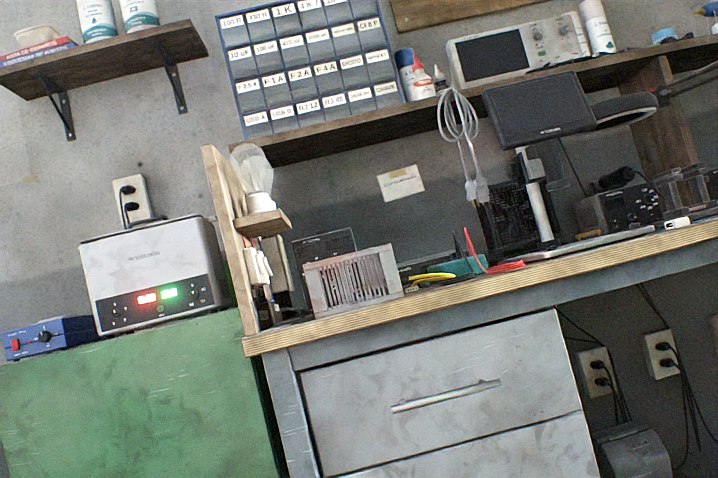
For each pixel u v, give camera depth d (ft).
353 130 4.714
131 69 5.457
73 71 5.189
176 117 5.545
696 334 5.501
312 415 3.237
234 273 3.138
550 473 3.244
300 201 5.509
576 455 3.256
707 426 5.430
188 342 3.897
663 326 5.500
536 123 3.762
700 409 5.442
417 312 3.134
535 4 5.734
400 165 5.563
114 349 3.880
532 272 3.168
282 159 5.085
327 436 3.230
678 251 3.319
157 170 5.498
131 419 3.845
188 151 5.521
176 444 3.839
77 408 3.841
